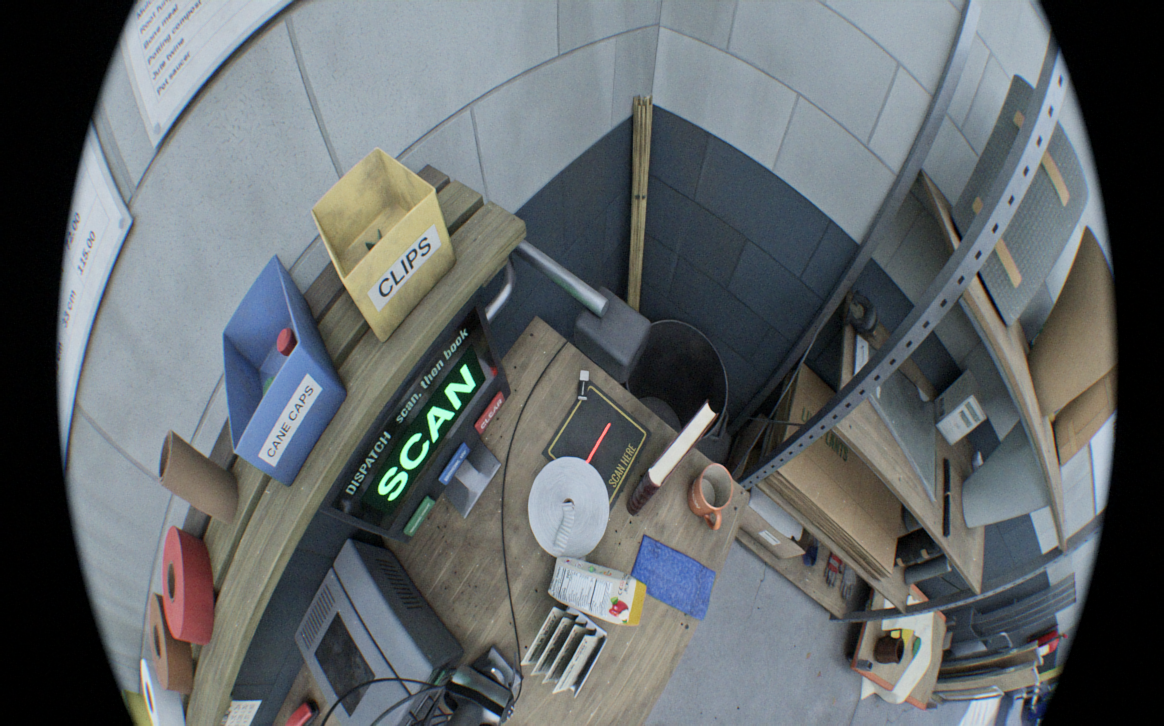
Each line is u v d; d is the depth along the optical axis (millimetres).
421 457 418
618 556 640
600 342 397
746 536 1283
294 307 200
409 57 281
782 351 1117
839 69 455
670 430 764
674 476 716
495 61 397
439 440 445
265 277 214
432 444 432
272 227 219
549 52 475
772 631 1173
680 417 1628
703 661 1144
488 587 600
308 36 156
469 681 416
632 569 625
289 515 184
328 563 477
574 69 552
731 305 1181
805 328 980
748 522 1214
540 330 875
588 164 778
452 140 412
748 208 897
